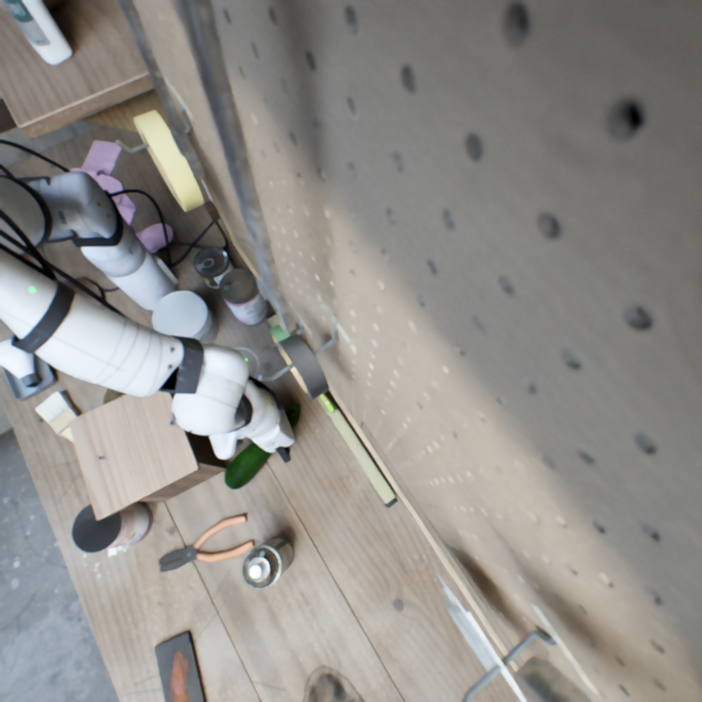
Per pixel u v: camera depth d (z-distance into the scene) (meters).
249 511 0.768
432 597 0.724
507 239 0.098
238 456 0.758
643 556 0.121
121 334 0.377
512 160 0.083
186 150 0.235
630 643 0.165
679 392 0.078
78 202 0.607
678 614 0.122
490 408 0.160
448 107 0.091
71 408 0.810
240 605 0.717
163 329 0.805
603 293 0.081
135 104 0.568
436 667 0.690
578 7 0.058
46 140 1.047
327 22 0.114
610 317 0.083
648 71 0.055
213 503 0.772
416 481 0.424
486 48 0.074
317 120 0.155
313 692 0.676
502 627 0.455
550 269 0.090
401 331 0.203
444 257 0.128
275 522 0.762
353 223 0.180
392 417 0.348
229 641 0.699
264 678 0.683
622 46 0.056
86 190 0.611
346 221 0.187
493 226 0.099
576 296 0.088
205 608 0.715
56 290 0.346
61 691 1.360
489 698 0.677
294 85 0.156
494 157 0.087
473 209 0.103
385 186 0.136
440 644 0.701
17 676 1.373
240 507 0.770
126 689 0.675
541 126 0.073
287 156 0.211
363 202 0.159
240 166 0.142
